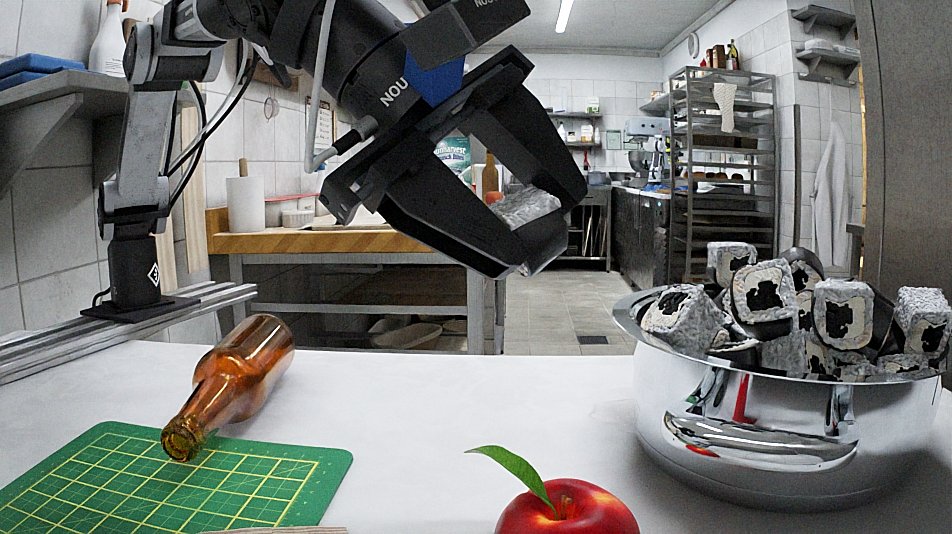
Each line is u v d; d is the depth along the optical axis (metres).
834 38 2.854
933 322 0.268
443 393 0.498
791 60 2.937
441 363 0.578
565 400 0.476
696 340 0.327
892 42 0.626
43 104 0.694
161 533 0.266
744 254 0.453
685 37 5.104
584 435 0.408
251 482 0.333
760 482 0.278
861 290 0.268
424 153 0.289
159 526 0.272
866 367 0.256
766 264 0.302
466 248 0.313
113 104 0.864
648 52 6.214
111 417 0.416
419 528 0.297
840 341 0.278
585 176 6.315
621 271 5.945
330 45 0.292
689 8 4.402
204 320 1.521
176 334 1.372
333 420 0.440
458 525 0.300
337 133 2.709
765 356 0.300
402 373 0.549
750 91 3.238
